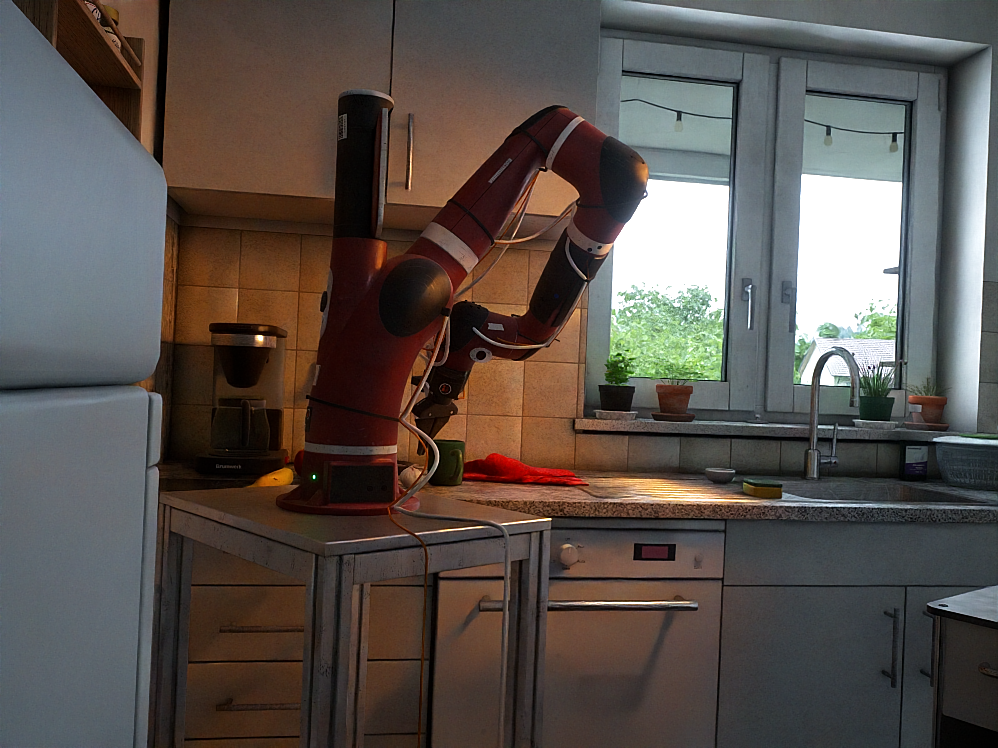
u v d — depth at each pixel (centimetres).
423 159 197.8
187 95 189.1
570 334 237.9
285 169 192.6
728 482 226.5
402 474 183.5
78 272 16.3
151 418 23.1
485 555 117.2
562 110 151.8
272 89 192.1
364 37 195.5
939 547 192.2
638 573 178.8
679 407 245.7
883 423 254.6
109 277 18.4
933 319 277.5
